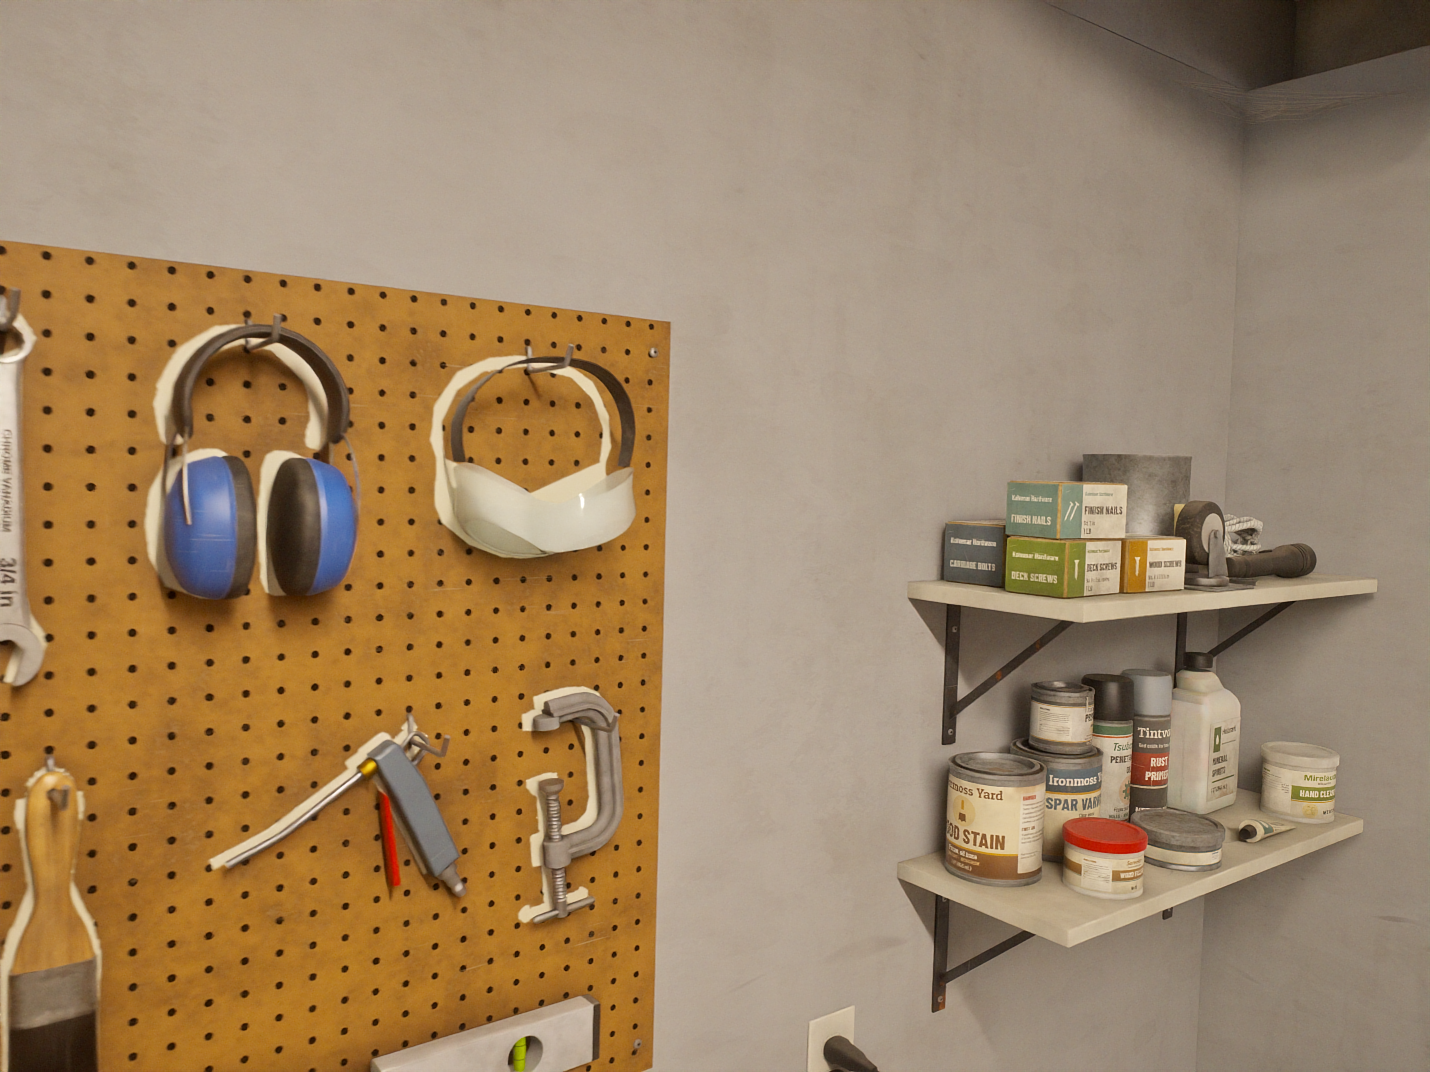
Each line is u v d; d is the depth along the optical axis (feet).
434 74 3.035
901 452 4.219
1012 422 4.604
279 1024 2.849
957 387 4.387
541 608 3.233
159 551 2.613
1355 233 5.153
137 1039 2.648
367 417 2.893
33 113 2.485
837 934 4.165
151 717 2.625
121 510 2.561
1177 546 4.169
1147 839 4.089
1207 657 5.049
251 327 2.532
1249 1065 5.593
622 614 3.403
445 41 3.048
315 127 2.854
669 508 3.590
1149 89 5.048
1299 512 5.368
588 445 3.296
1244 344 5.569
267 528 2.757
